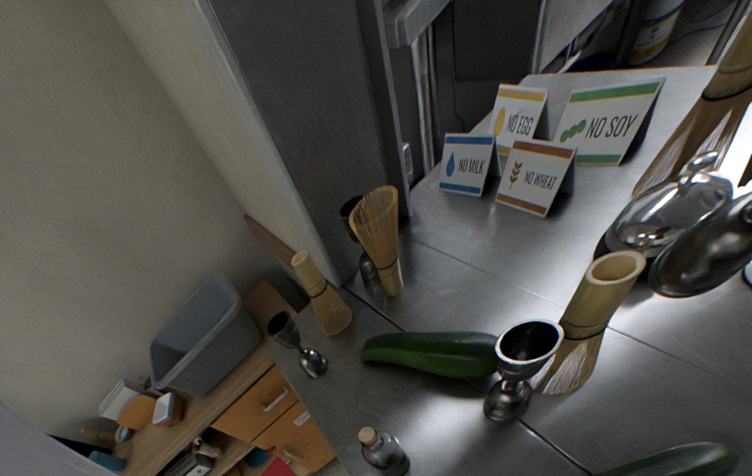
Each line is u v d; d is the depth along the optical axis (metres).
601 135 0.266
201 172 0.636
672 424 0.194
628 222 0.214
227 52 0.214
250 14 0.205
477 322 0.290
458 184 0.354
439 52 1.065
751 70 0.175
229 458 1.024
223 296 0.778
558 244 0.274
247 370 0.742
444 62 1.094
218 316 0.813
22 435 0.080
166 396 0.828
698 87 0.256
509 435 0.242
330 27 0.227
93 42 0.461
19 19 0.421
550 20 0.756
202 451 0.942
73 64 0.467
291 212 0.347
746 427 0.177
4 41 0.428
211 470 1.051
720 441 0.180
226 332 0.663
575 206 0.278
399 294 0.356
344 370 0.361
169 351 0.830
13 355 0.730
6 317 0.667
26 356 0.744
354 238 0.326
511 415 0.234
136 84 0.510
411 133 1.223
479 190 0.338
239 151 0.393
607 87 0.248
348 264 0.394
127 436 0.947
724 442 0.179
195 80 0.340
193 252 0.743
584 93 0.259
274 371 0.748
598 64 1.127
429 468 0.267
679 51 1.222
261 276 0.873
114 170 0.574
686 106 0.256
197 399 0.822
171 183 0.627
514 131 0.322
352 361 0.359
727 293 0.201
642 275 0.228
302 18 0.217
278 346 0.448
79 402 0.905
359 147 0.297
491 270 0.302
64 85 0.478
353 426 0.326
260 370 0.727
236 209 0.717
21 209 0.556
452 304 0.312
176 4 0.243
